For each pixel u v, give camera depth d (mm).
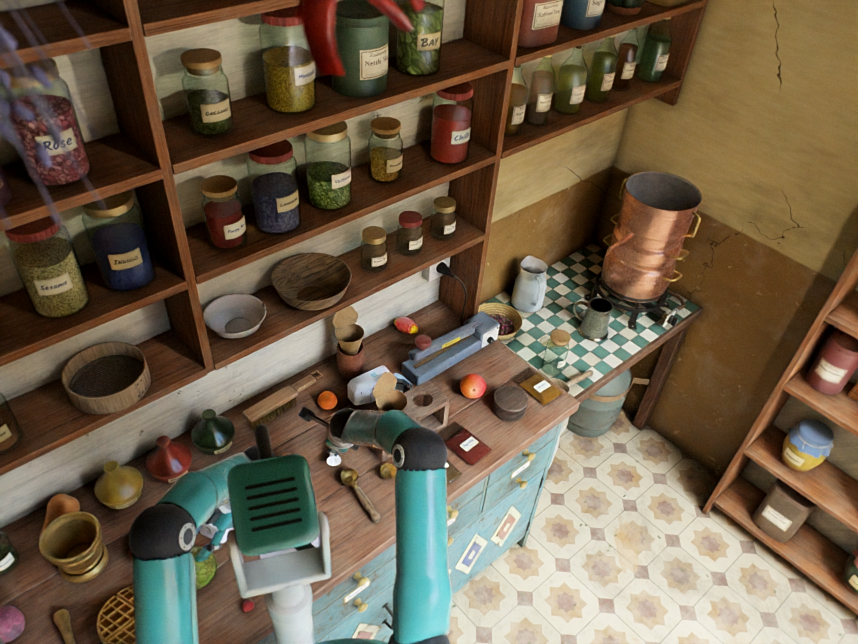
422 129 1808
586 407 2842
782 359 2402
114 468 1608
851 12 1809
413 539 1151
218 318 1635
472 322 2097
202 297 1634
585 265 2718
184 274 1359
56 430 1392
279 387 1985
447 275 2120
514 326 2402
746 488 2705
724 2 2044
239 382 1883
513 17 1574
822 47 1897
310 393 1975
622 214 2292
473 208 1967
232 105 1386
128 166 1197
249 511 668
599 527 2659
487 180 1873
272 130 1318
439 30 1491
